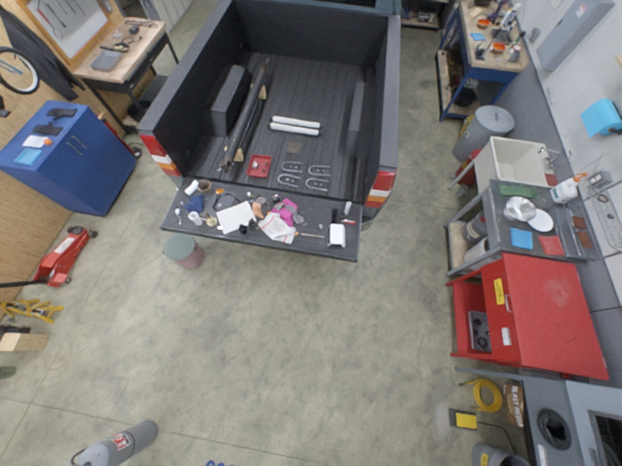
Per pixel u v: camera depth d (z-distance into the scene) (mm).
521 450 2168
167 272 2745
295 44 2872
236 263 2813
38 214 2654
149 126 1760
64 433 2124
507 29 3382
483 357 2017
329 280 2762
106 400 2232
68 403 2215
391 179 1745
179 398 2255
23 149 2282
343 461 2101
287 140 2428
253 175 2196
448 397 2321
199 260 2733
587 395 1327
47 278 2568
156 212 3060
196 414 2208
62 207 2884
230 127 2489
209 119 2376
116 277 2705
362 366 2409
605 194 1917
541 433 1477
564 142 2335
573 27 2308
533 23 3002
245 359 2405
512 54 3041
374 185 1822
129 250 2841
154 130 1776
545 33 2787
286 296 2673
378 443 2159
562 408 1400
